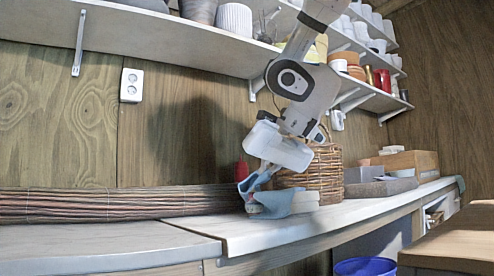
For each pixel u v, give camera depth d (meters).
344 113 1.702
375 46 1.703
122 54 0.897
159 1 0.720
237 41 0.900
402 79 2.009
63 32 0.684
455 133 1.621
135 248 0.346
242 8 0.912
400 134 2.019
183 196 0.711
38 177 0.674
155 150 0.941
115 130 0.864
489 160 1.399
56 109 0.745
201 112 1.087
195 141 1.047
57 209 0.510
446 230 0.278
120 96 0.858
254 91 1.232
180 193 0.709
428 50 1.798
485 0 1.407
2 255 0.243
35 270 0.237
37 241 0.327
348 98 1.613
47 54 0.741
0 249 0.267
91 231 0.472
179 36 0.834
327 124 1.591
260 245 0.423
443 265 0.195
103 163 0.819
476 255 0.176
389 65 1.760
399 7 1.980
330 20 0.572
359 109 1.878
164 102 0.996
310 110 0.601
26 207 0.464
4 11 0.535
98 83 0.850
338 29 1.341
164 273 0.344
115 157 0.848
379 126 2.040
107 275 0.295
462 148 1.570
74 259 0.269
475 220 0.290
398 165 1.271
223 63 1.064
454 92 1.629
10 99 0.649
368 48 1.546
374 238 1.172
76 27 0.677
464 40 1.540
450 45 1.636
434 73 1.765
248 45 0.933
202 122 1.082
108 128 0.850
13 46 0.669
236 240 0.398
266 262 0.452
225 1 1.062
